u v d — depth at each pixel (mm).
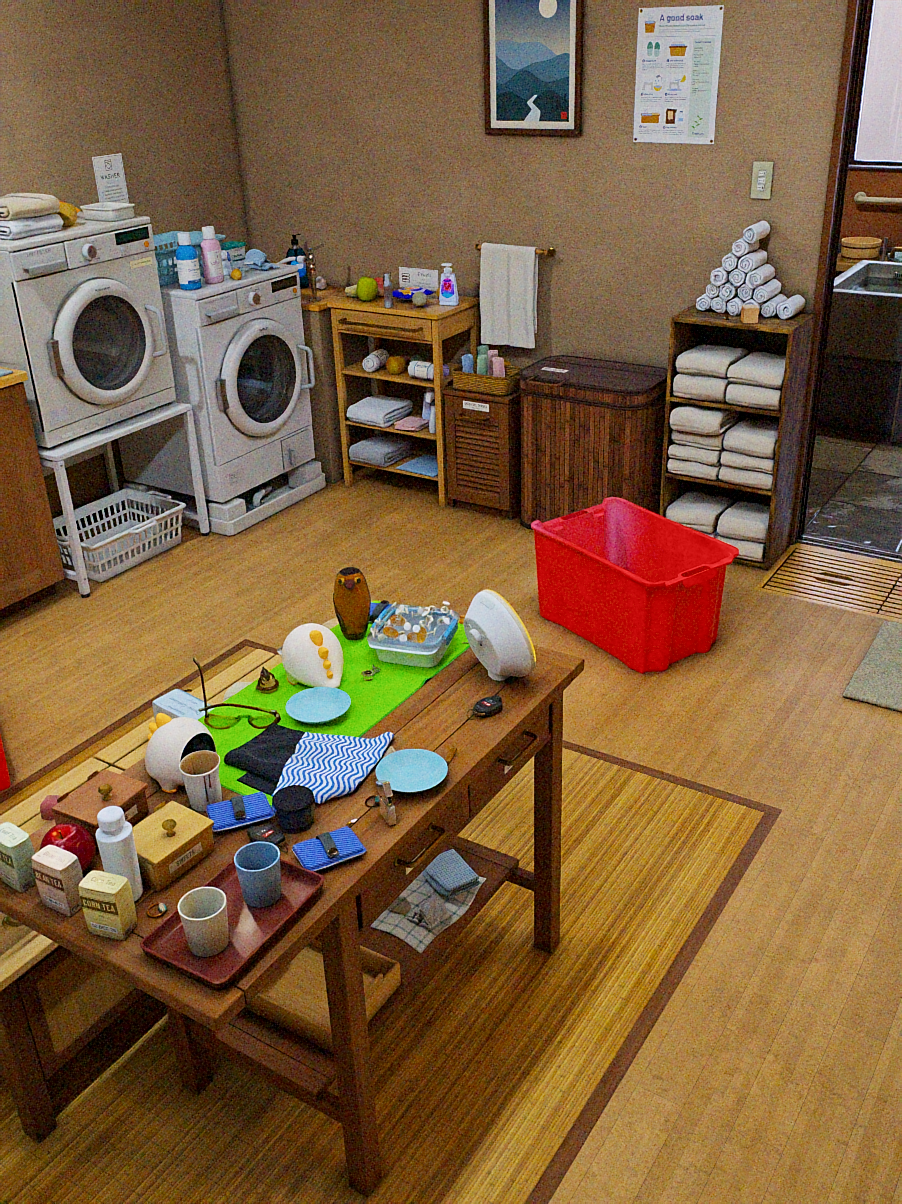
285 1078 1985
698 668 3551
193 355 4309
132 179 4571
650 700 3395
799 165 3781
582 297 4409
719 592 3597
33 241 3680
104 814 1560
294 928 1565
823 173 3751
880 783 2996
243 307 4400
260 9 4671
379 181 4696
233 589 4162
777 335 4038
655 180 4066
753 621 3811
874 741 3167
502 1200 1977
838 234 3901
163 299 4274
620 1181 2001
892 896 2616
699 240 4067
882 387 5345
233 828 1754
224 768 1907
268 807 1780
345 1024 1796
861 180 6914
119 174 4510
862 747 3144
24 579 3964
